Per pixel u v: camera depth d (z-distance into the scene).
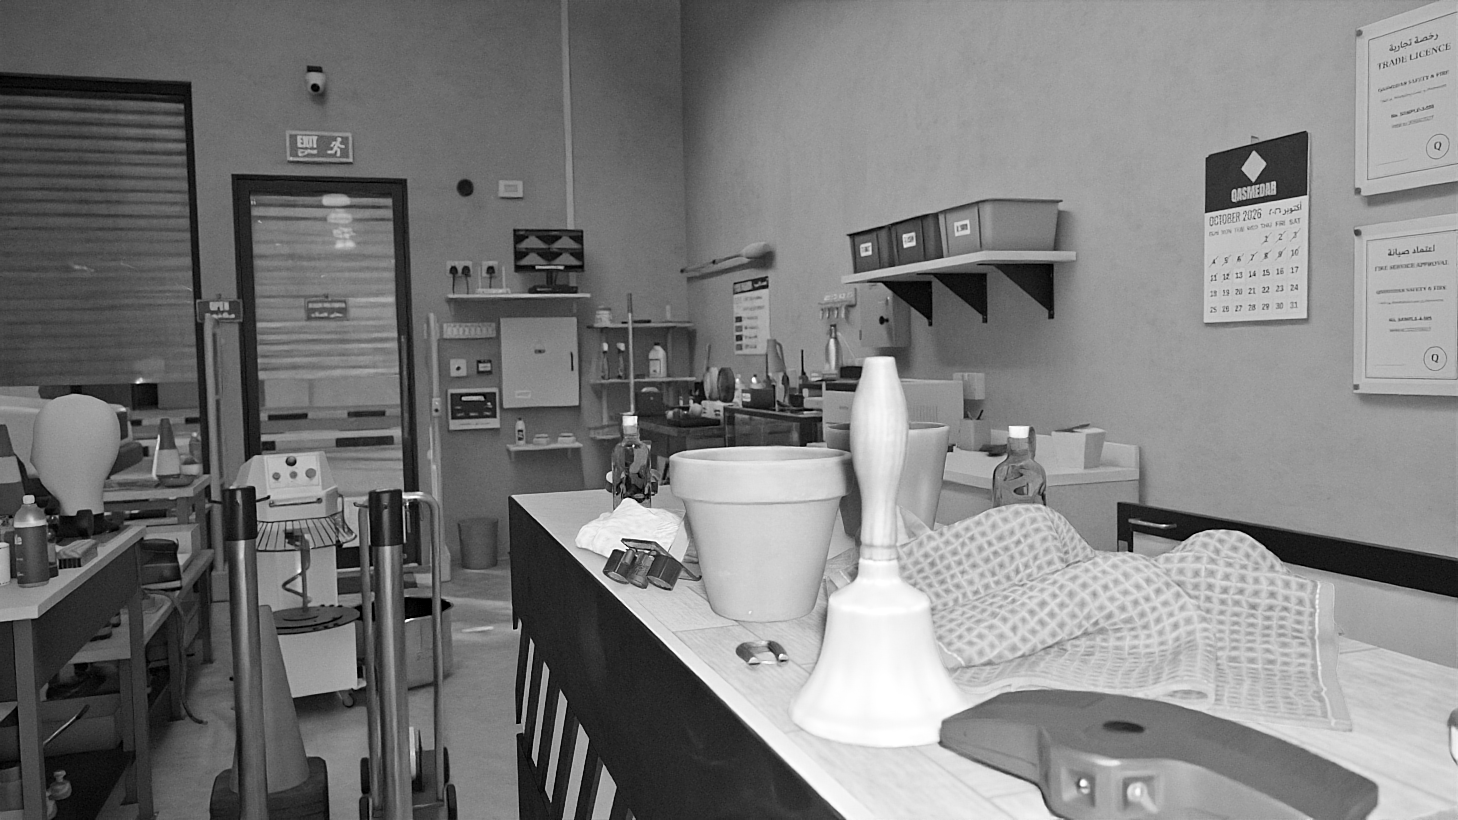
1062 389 3.163
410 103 6.262
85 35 5.732
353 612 3.806
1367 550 2.126
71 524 2.702
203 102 5.923
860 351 4.454
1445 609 1.993
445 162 6.338
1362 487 2.215
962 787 0.395
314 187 6.123
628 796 0.702
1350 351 2.230
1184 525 2.570
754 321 5.650
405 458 6.344
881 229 3.623
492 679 4.095
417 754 3.134
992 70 3.447
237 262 6.012
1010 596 0.547
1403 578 2.058
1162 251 2.744
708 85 6.249
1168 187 2.714
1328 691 0.485
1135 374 2.859
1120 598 0.529
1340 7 2.220
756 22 5.460
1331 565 2.203
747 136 5.653
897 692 0.446
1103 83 2.936
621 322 6.526
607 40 6.605
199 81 5.912
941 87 3.752
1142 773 0.337
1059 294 3.159
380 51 6.198
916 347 3.997
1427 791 0.382
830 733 0.445
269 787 2.787
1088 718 0.375
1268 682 0.499
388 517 2.314
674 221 6.788
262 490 3.694
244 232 6.020
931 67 3.812
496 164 6.430
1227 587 0.565
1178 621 0.527
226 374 6.019
